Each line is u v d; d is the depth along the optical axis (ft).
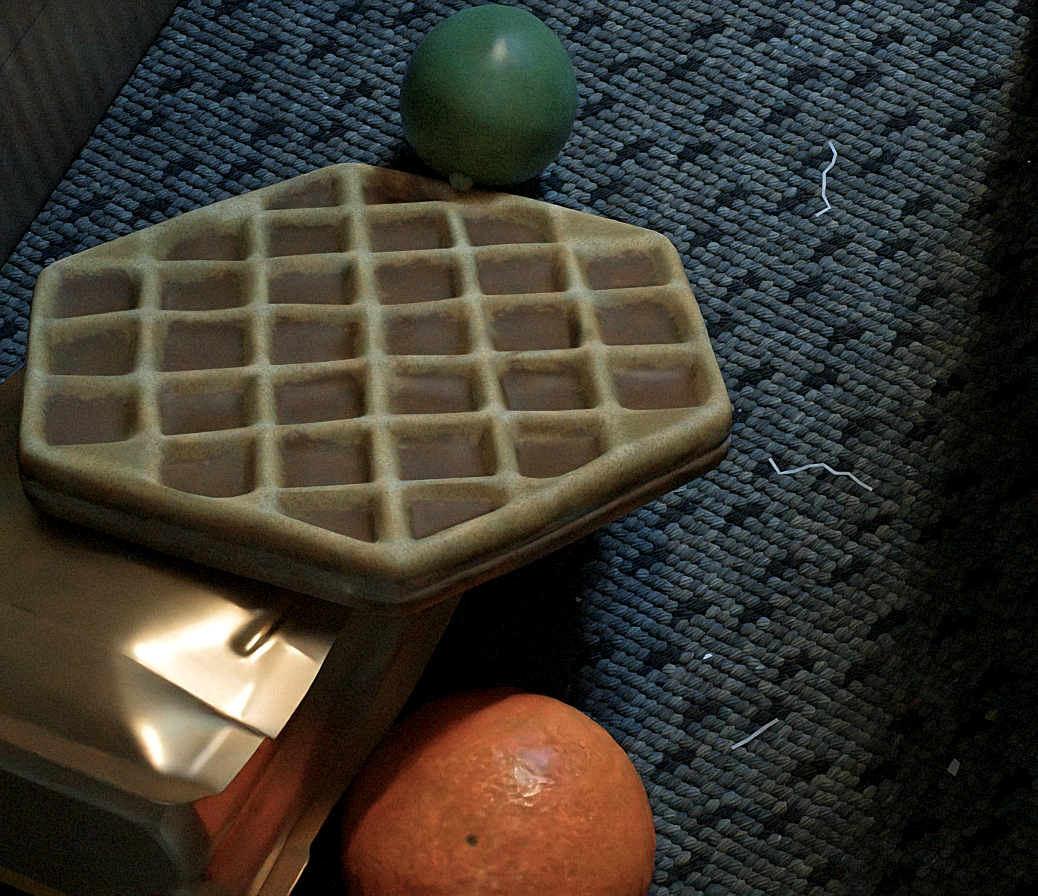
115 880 1.777
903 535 2.098
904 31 2.293
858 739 2.029
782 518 2.105
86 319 1.951
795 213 2.219
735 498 2.113
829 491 2.114
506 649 2.062
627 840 1.810
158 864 1.706
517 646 2.063
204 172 2.242
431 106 2.108
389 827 1.808
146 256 2.046
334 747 1.864
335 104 2.268
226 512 1.731
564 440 1.841
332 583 1.714
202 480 1.796
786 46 2.288
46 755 1.668
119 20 2.193
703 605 2.076
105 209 2.228
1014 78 2.272
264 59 2.288
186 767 1.679
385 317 1.973
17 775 1.709
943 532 2.099
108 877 1.780
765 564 2.089
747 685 2.048
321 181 2.169
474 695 1.863
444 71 2.100
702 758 2.024
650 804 2.010
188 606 1.758
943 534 2.098
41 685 1.717
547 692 2.047
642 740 2.031
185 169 2.243
